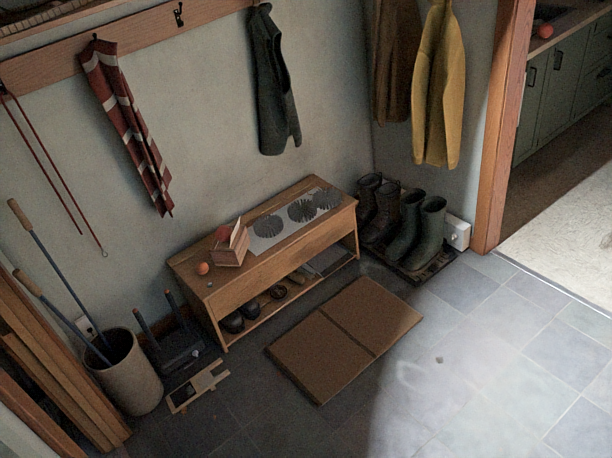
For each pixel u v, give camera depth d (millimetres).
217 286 2362
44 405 2331
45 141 1948
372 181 3101
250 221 2693
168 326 2788
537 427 2101
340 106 2861
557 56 2957
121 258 2410
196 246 2604
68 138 1997
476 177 2610
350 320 2654
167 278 2646
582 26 2928
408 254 2924
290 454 2173
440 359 2408
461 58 2227
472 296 2666
